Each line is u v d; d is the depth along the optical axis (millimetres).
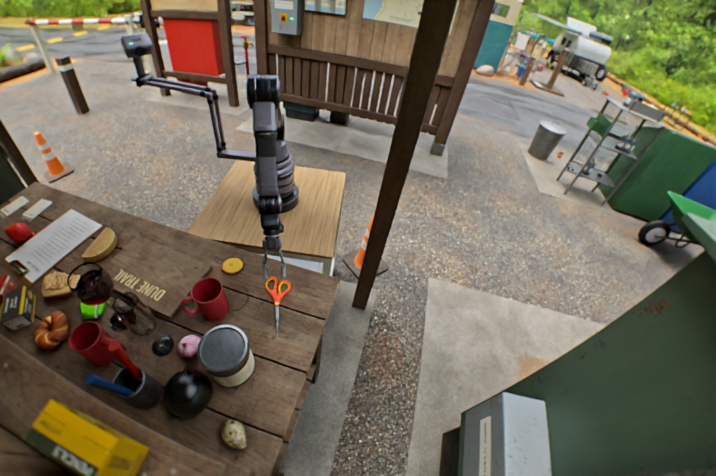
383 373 1535
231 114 3601
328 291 863
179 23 3160
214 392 624
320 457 1213
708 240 353
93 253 812
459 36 2526
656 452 355
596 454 466
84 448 217
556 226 2702
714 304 341
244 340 604
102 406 304
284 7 2593
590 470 463
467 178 3116
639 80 12592
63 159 2584
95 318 688
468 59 2598
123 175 2488
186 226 2129
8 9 9918
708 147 2267
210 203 1185
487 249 2337
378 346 1645
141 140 2959
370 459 1232
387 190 1136
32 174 1991
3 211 907
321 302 833
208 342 593
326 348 1597
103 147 2800
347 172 2900
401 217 2495
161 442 292
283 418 606
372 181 2837
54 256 805
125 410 559
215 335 606
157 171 2581
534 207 2889
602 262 2404
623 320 520
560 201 3060
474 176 3170
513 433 623
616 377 491
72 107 3493
